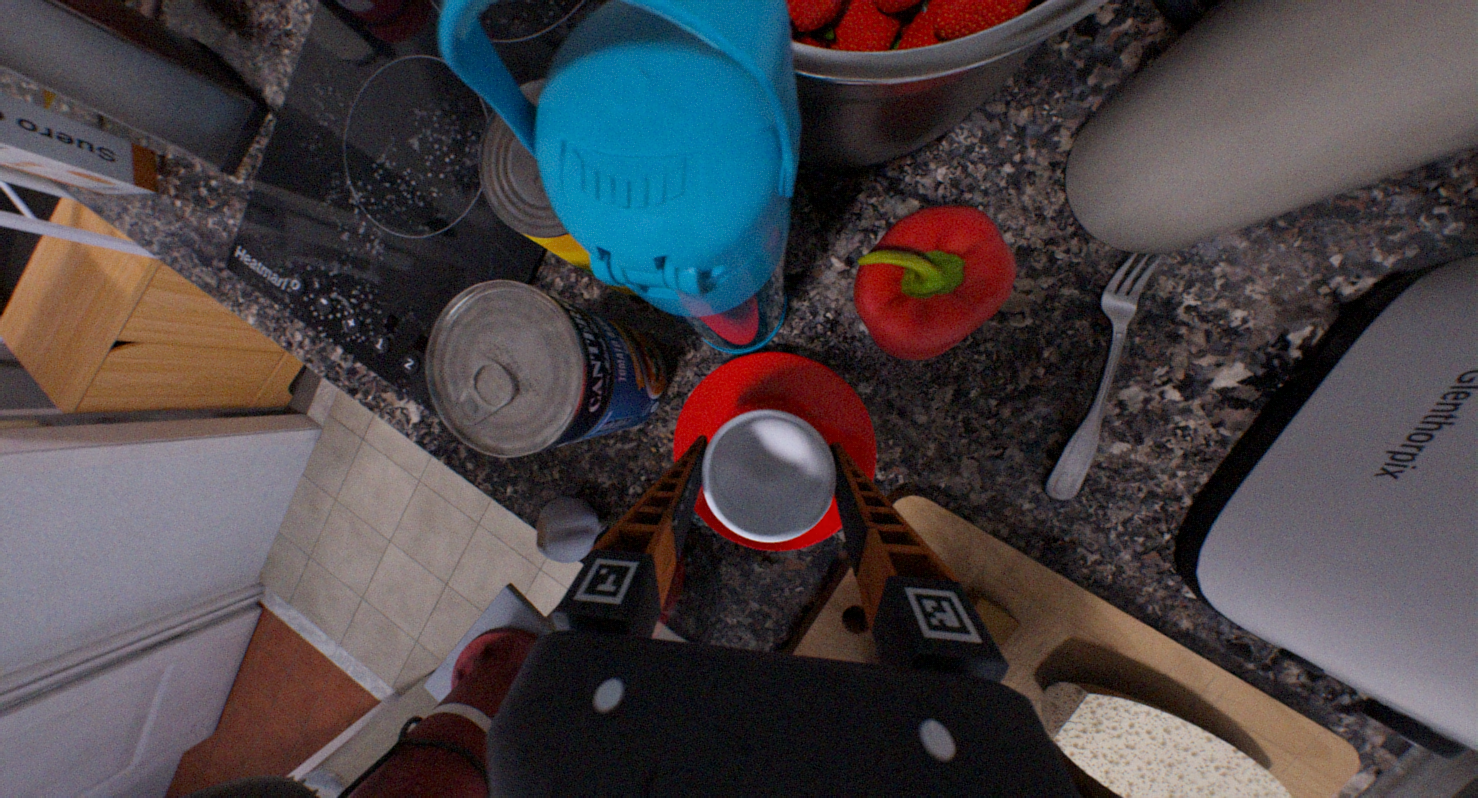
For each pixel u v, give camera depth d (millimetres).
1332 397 181
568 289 269
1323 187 139
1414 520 143
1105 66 207
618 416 202
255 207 303
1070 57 209
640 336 243
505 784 55
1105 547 224
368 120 280
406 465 1388
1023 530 230
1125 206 186
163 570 1248
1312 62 116
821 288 240
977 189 221
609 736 60
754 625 264
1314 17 113
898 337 179
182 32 310
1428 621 132
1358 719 209
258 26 298
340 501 1452
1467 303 159
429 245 279
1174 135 155
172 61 257
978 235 162
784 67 57
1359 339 183
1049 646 218
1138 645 210
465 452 294
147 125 267
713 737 60
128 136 328
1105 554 224
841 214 235
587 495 279
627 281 92
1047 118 213
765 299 140
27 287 993
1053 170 214
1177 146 155
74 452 933
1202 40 144
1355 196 193
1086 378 219
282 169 296
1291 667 212
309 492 1475
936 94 139
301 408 1451
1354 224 194
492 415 162
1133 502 219
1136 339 213
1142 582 222
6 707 1095
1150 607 222
